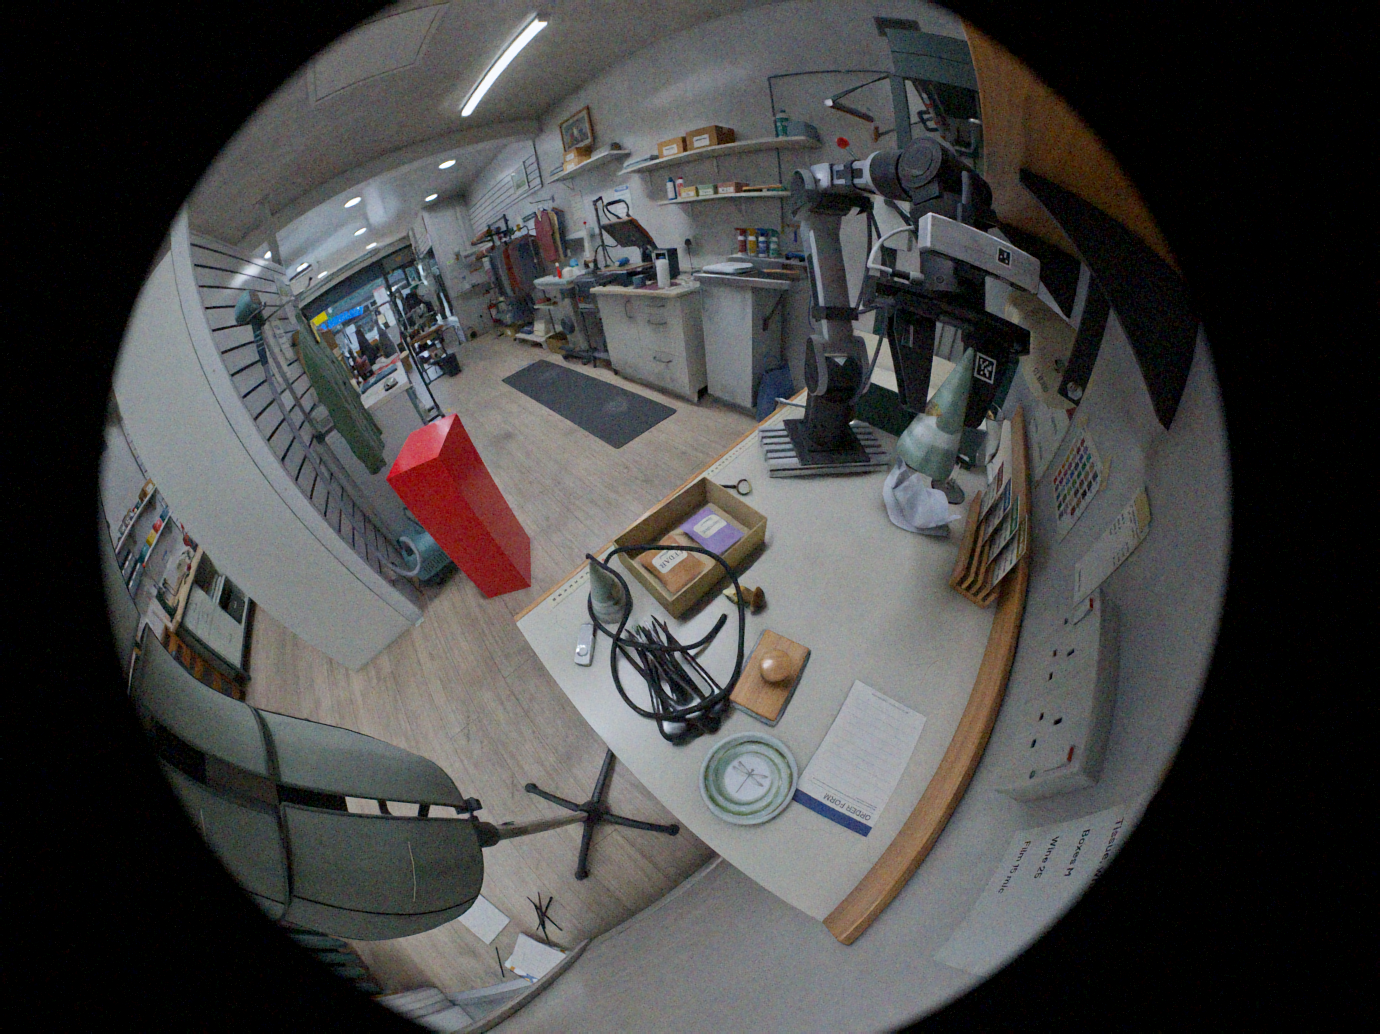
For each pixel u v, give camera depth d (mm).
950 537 412
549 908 547
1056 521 248
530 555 1617
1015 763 101
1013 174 71
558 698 1121
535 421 2542
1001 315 734
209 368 301
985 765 158
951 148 428
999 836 75
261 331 477
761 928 196
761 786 253
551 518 1775
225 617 1011
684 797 262
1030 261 88
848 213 324
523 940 412
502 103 1246
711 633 376
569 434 2323
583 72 1096
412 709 1077
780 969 96
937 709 264
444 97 795
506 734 1024
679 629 395
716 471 577
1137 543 76
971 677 273
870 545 433
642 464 1980
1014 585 290
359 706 1057
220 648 809
